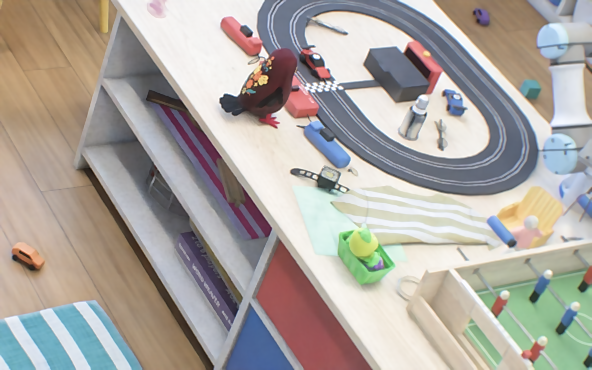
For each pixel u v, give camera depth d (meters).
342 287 2.812
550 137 3.101
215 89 3.210
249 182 2.988
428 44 3.592
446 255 2.977
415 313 2.788
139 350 3.310
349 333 2.743
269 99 3.094
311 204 2.984
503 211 3.098
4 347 3.195
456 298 2.753
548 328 2.837
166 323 3.401
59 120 3.881
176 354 3.332
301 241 2.886
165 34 3.324
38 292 3.366
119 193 3.593
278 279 2.994
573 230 3.166
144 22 3.339
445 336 2.719
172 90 3.596
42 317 3.296
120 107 3.496
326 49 3.462
